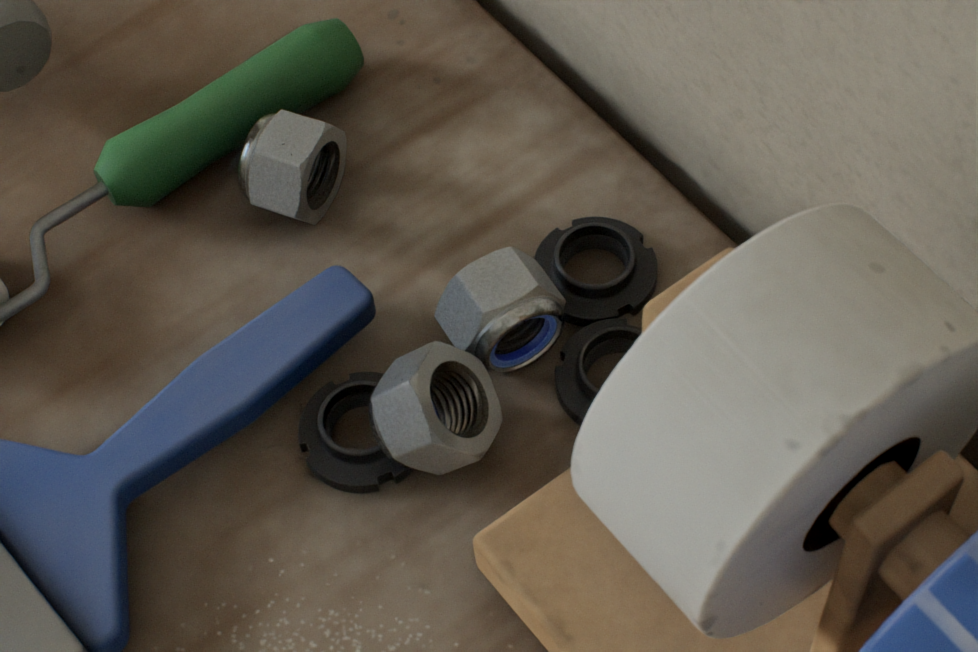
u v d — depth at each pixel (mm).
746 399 376
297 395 555
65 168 615
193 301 578
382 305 573
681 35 549
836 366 373
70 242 596
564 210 591
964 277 486
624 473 399
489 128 613
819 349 376
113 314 577
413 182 601
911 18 435
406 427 509
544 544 497
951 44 426
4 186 612
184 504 535
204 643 508
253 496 535
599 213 589
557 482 508
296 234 592
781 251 391
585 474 414
